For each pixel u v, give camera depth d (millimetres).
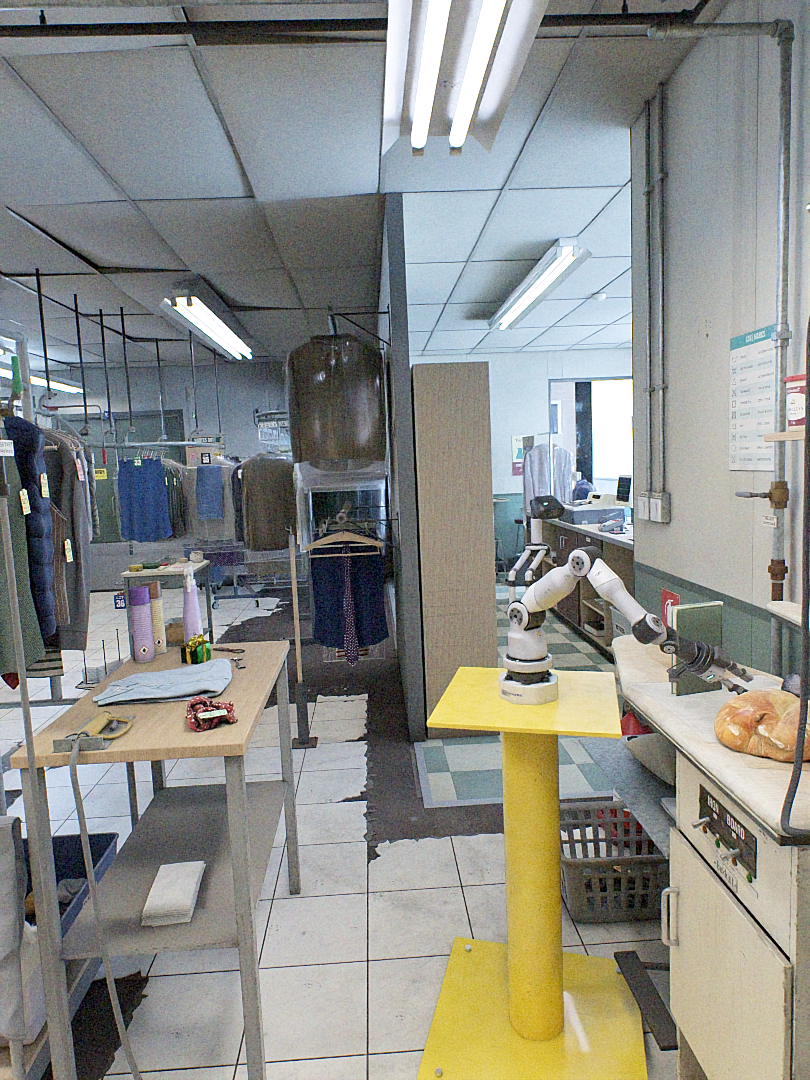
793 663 1871
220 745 1492
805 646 1209
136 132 2602
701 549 2362
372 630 4292
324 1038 1797
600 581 1483
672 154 2434
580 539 5353
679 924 1463
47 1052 1712
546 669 1663
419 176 3175
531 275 4814
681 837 1448
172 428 8666
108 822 2963
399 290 3411
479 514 3571
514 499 8876
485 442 3533
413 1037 1788
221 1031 1834
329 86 2363
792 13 1742
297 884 2402
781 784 1163
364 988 1962
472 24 1425
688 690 1604
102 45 2088
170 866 1840
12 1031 1500
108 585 8774
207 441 8608
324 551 4237
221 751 1493
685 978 1446
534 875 1695
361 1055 1743
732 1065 1261
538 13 1332
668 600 2641
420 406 3499
